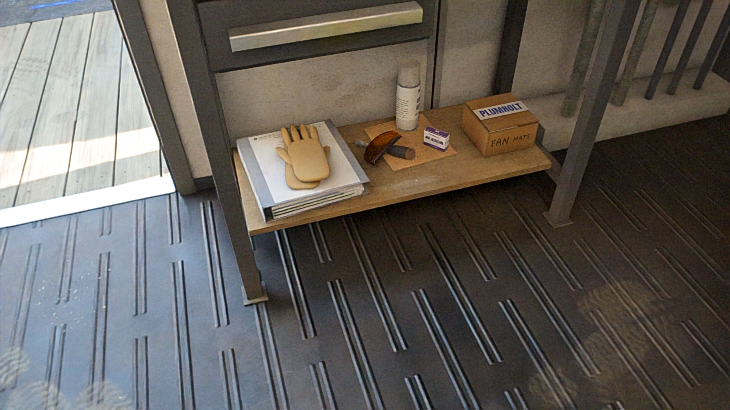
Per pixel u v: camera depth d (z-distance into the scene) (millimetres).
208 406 1112
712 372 1143
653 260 1376
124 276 1370
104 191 1604
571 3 1561
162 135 1439
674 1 1669
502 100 1481
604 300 1289
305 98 1510
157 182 1630
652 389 1119
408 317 1265
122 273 1377
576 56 1554
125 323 1265
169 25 1265
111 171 1681
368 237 1455
